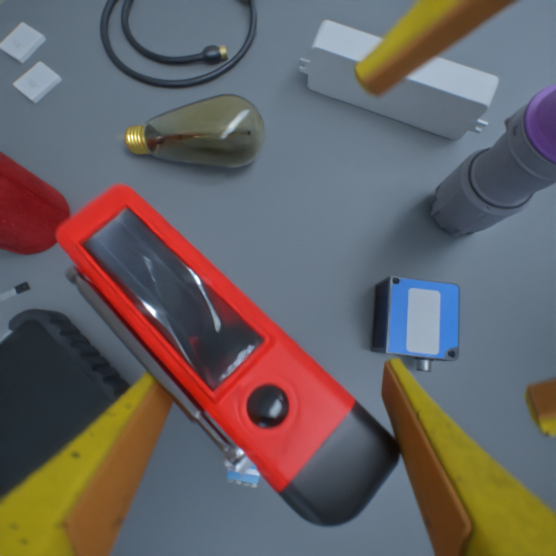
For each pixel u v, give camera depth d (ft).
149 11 1.248
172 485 0.928
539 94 0.664
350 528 0.912
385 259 1.067
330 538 0.907
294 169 1.126
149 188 1.106
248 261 1.060
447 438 0.228
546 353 1.014
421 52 0.238
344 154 1.140
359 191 1.113
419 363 0.919
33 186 0.921
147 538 0.901
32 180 0.927
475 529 0.176
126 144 1.064
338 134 1.155
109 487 0.222
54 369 0.876
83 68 1.195
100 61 1.202
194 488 0.927
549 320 1.034
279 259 1.062
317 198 1.106
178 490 0.925
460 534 0.181
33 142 1.134
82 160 1.123
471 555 0.177
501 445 0.960
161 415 0.310
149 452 0.283
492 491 0.190
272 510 0.918
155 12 1.248
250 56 1.215
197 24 1.240
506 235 1.088
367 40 1.003
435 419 0.245
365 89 0.263
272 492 0.927
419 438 0.238
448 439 0.227
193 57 1.171
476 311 1.037
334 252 1.069
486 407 0.980
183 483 0.929
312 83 1.154
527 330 1.027
